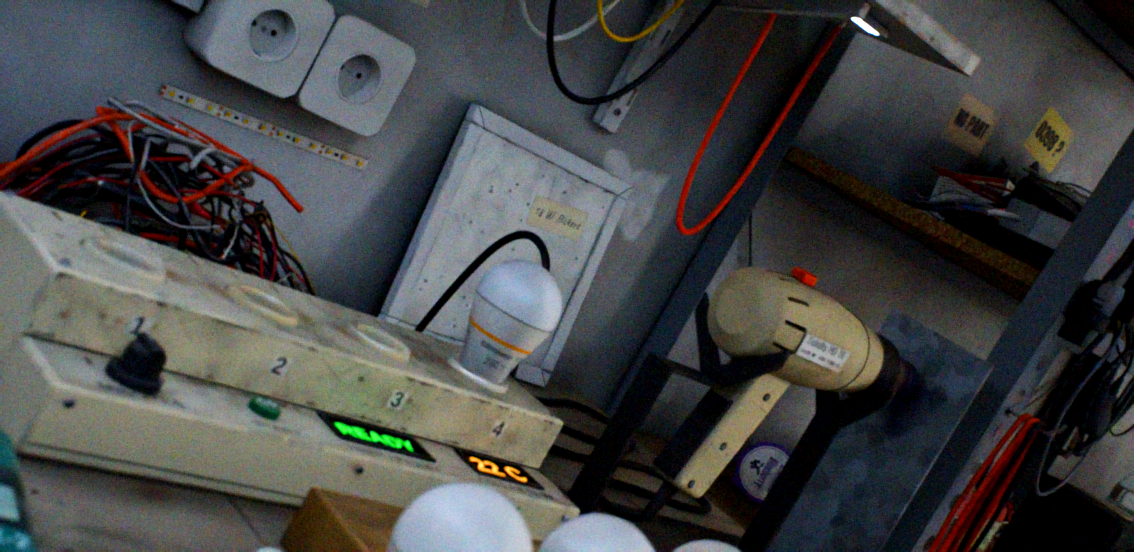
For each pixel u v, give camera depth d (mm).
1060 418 1266
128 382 710
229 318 775
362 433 837
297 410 815
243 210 1042
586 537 634
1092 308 1225
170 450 724
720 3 1310
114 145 998
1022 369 1251
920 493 1281
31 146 1005
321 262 1259
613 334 1523
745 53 1456
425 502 577
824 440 1168
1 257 742
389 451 834
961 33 1645
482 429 923
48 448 684
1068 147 1874
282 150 1188
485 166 1298
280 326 812
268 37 1106
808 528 1250
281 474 773
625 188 1419
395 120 1240
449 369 932
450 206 1285
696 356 1620
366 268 1291
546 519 918
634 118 1405
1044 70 1769
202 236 1023
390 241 1294
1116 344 1262
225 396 774
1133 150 1242
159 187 1052
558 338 1420
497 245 1159
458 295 1322
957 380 1195
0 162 1058
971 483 1254
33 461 681
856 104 1592
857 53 1556
